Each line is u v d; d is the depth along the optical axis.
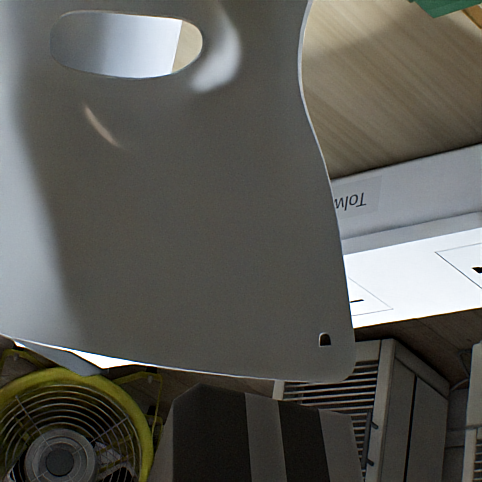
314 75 0.456
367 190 0.492
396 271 0.493
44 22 0.337
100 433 3.021
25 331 0.338
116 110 0.358
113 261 0.360
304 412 0.126
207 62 0.353
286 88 0.366
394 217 0.480
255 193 0.372
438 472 2.553
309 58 0.448
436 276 0.492
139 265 0.363
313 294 0.369
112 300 0.358
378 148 0.490
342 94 0.463
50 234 0.348
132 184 0.364
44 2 0.338
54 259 0.349
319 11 0.425
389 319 0.530
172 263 0.366
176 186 0.368
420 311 0.519
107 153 0.360
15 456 3.027
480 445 2.249
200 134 0.367
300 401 2.606
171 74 0.354
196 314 0.365
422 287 0.501
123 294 0.360
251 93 0.366
